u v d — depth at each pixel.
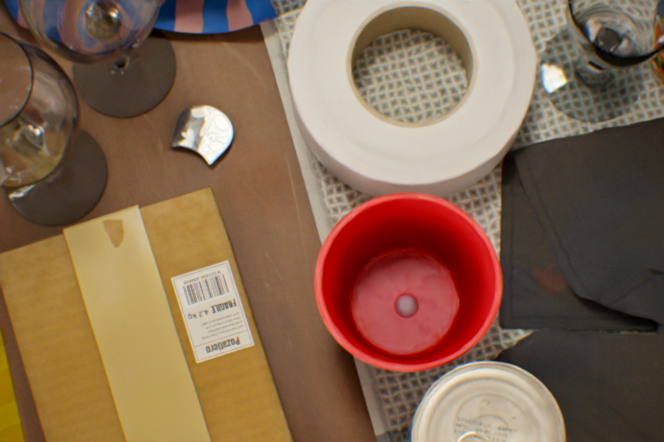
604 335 1.017
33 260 0.978
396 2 1.022
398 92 1.066
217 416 0.959
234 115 1.067
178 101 1.069
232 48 1.076
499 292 0.941
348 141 1.003
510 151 1.044
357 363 1.030
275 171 1.059
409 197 0.952
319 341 1.037
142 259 0.976
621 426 1.013
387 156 1.002
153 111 1.068
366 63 1.069
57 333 0.969
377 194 1.039
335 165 1.020
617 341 1.015
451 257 1.017
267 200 1.055
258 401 0.960
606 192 1.049
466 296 1.015
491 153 1.001
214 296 0.971
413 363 0.939
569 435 1.018
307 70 1.013
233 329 0.967
